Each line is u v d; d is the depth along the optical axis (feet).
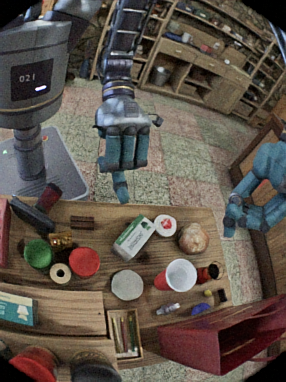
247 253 5.139
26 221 1.490
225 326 0.830
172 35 5.969
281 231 4.318
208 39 6.809
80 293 1.207
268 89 9.336
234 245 5.144
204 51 6.409
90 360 0.600
